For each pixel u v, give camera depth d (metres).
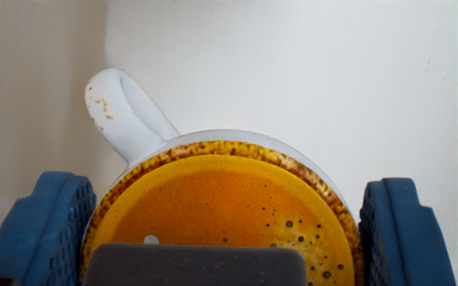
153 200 0.168
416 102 0.308
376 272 0.154
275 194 0.165
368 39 0.300
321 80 0.306
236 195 0.166
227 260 0.105
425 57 0.302
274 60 0.304
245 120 0.312
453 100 0.307
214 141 0.165
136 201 0.168
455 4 0.295
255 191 0.165
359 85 0.306
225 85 0.307
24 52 0.306
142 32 0.302
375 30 0.299
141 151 0.171
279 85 0.307
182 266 0.104
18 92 0.311
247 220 0.166
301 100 0.309
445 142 0.313
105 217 0.168
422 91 0.306
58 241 0.158
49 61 0.306
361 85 0.306
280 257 0.105
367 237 0.172
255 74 0.306
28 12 0.301
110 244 0.110
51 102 0.312
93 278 0.103
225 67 0.305
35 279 0.143
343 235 0.163
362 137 0.313
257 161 0.164
